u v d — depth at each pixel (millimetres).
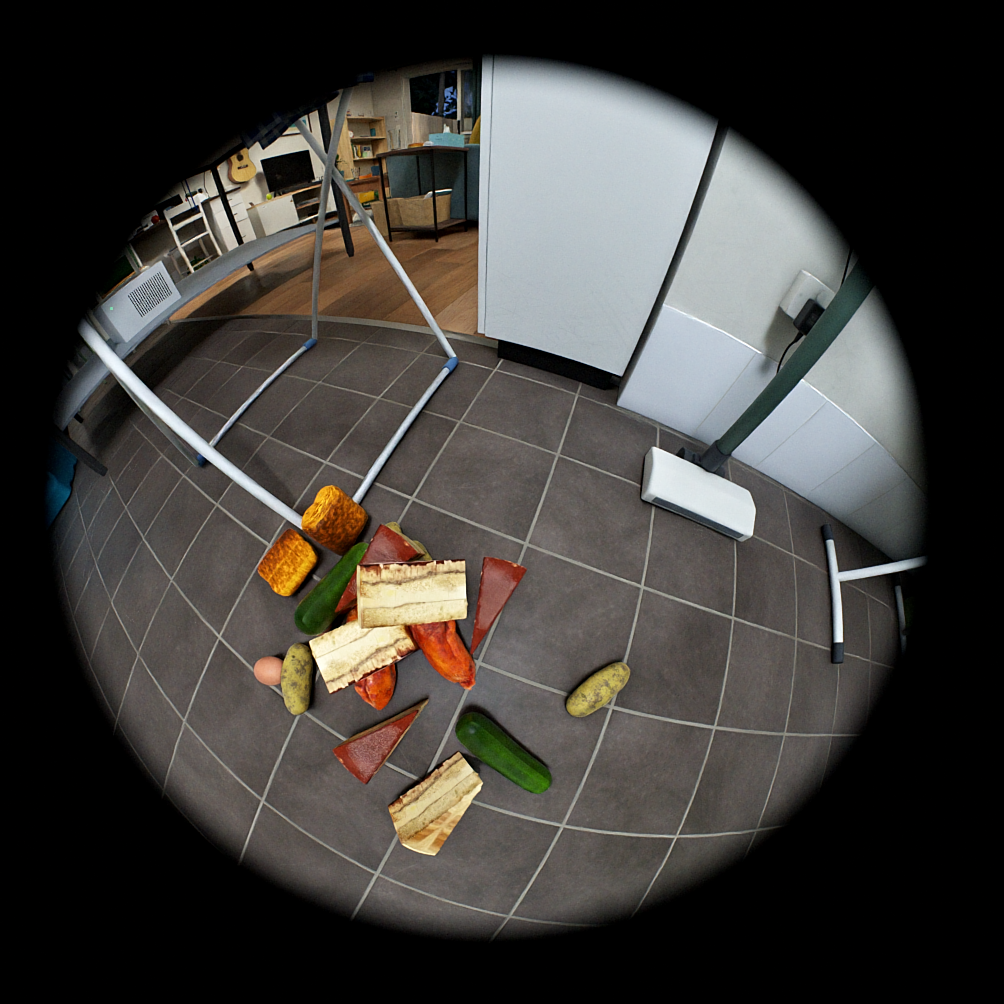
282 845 177
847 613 343
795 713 267
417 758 281
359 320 761
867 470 325
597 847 209
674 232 279
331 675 267
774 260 216
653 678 332
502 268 451
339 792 243
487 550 426
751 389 397
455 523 445
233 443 520
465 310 786
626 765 272
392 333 716
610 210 294
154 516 420
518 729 305
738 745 262
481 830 231
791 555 421
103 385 795
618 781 261
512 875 191
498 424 547
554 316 502
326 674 268
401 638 296
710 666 333
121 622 294
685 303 353
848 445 329
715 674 326
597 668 344
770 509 475
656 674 335
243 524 428
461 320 752
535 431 541
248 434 533
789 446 429
